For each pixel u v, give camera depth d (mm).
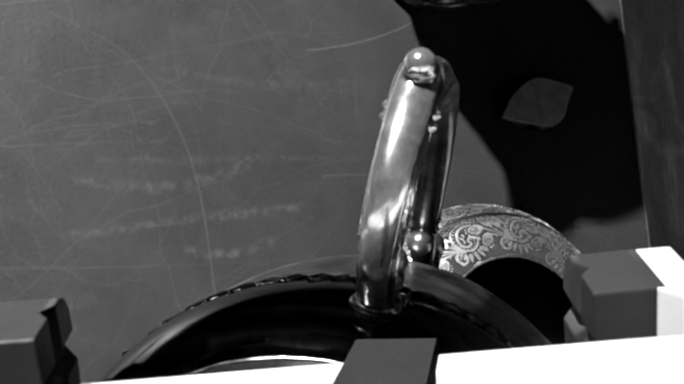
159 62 436
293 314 137
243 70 445
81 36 428
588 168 486
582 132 488
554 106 477
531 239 427
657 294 136
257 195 439
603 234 483
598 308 137
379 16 467
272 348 133
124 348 415
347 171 452
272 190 442
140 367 141
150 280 422
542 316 417
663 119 1580
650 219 1550
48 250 412
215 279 429
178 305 424
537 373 96
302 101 451
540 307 418
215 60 443
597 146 489
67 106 423
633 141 495
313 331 134
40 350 137
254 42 449
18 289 407
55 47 425
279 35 452
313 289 142
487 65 479
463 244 418
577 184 483
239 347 135
